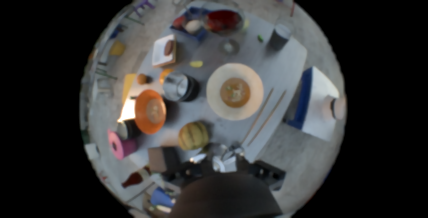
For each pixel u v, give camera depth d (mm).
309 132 494
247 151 397
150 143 468
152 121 441
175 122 441
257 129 390
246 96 377
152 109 440
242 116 342
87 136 1455
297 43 343
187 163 146
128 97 489
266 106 382
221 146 394
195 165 152
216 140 415
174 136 444
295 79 357
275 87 375
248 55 388
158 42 408
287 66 362
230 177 67
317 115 480
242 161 152
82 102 1126
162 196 571
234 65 338
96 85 925
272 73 375
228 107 383
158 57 420
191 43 424
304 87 618
